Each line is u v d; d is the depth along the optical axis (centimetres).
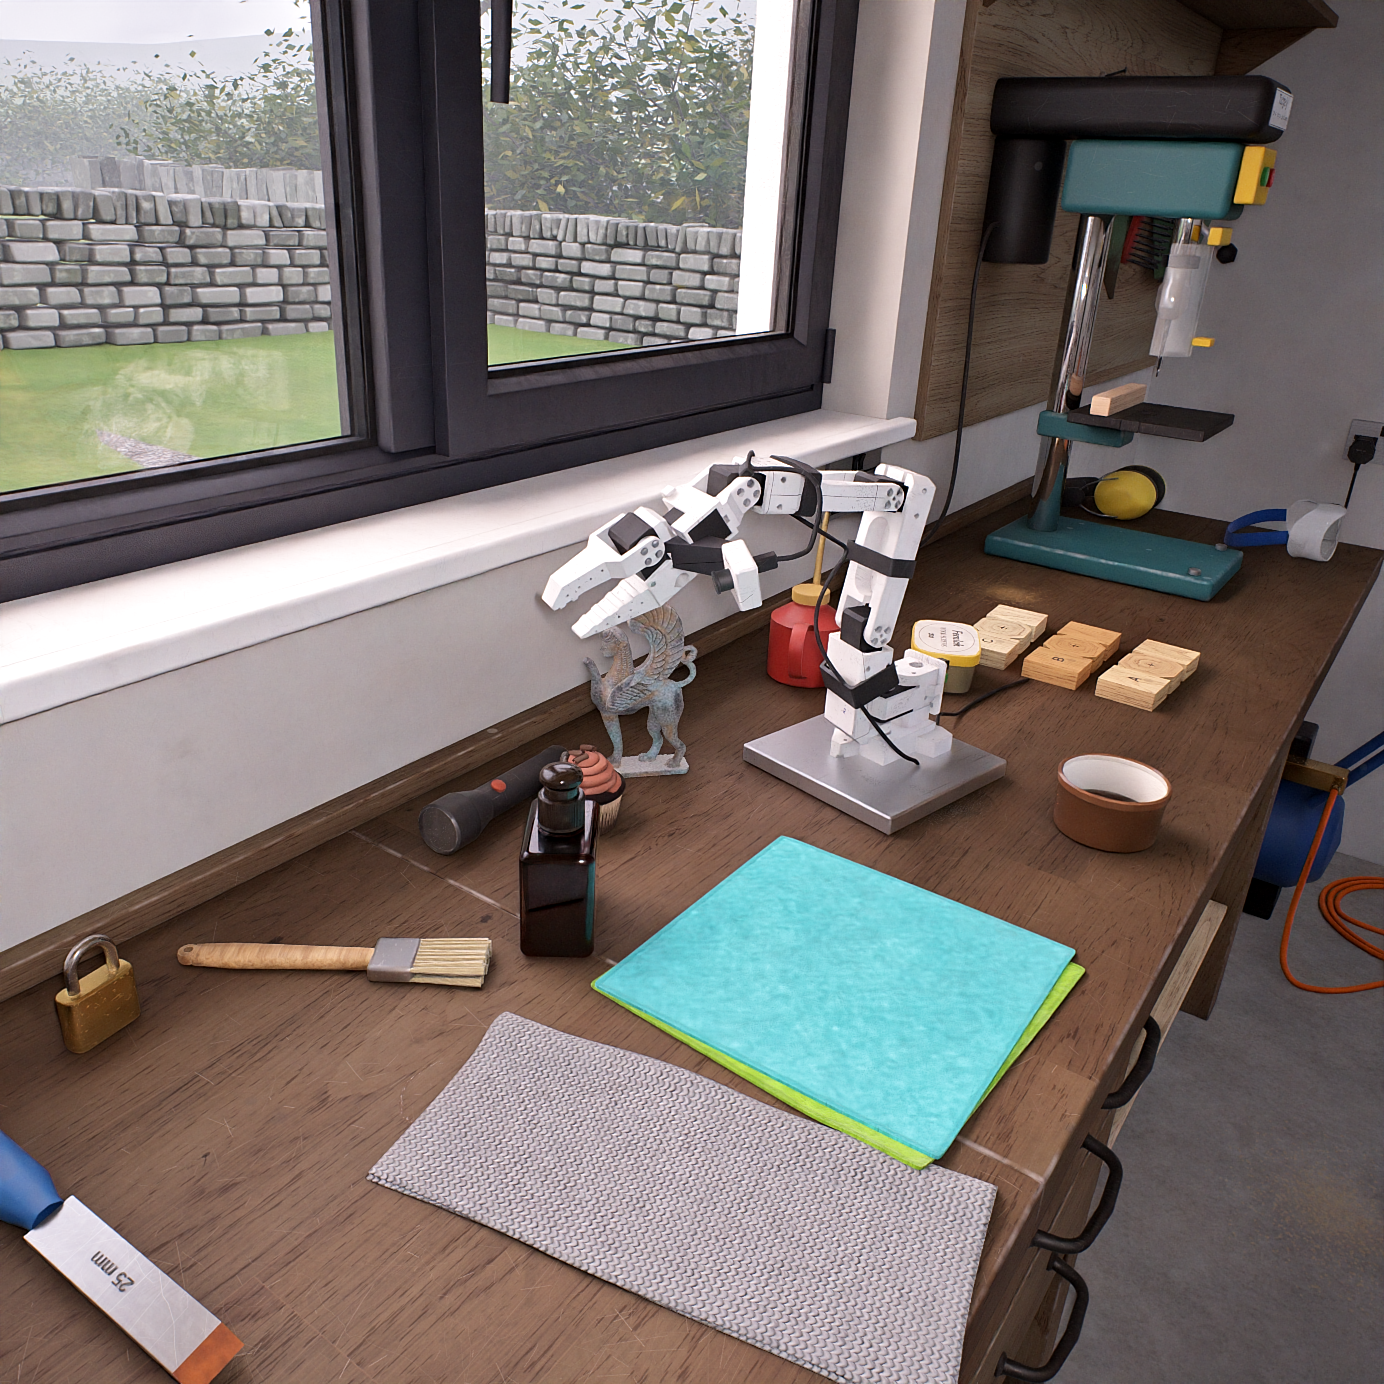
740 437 138.7
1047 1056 69.5
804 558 146.4
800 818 94.5
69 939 72.0
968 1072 67.2
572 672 112.5
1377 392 239.0
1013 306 176.9
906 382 157.0
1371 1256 165.5
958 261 155.9
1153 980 77.0
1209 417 156.9
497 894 82.4
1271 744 112.3
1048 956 77.9
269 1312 51.5
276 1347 50.0
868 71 142.0
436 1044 67.9
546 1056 66.6
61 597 77.3
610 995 72.3
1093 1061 69.3
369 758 93.1
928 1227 57.1
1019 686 122.8
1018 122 150.2
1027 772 104.2
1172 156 143.0
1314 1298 158.6
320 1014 69.8
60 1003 64.4
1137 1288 158.7
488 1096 63.8
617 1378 49.4
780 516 138.2
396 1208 57.0
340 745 90.2
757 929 79.2
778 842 90.0
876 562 93.1
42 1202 53.7
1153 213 146.5
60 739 71.0
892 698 98.9
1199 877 89.1
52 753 70.9
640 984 73.1
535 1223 56.2
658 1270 54.1
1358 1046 207.6
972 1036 70.1
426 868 85.2
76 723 71.6
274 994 71.3
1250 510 260.0
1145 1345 150.8
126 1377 48.4
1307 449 249.7
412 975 72.6
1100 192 149.1
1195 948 190.6
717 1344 51.1
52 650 69.0
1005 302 173.8
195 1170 58.5
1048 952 78.4
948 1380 49.7
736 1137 61.9
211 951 73.3
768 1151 61.1
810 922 80.2
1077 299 157.3
